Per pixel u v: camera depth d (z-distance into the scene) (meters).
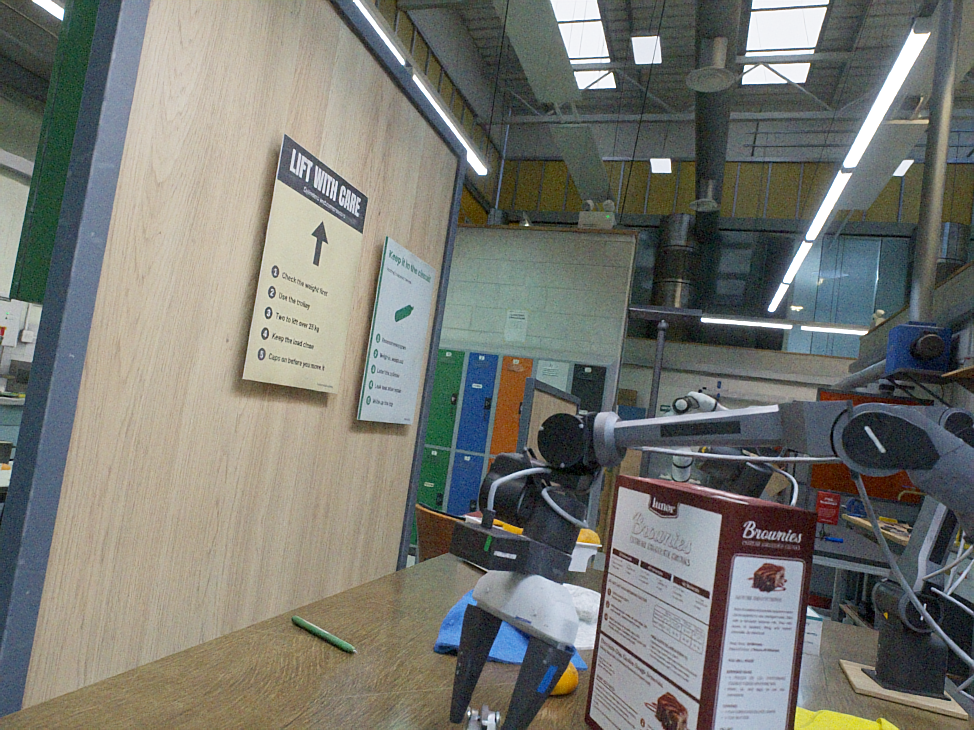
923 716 0.914
